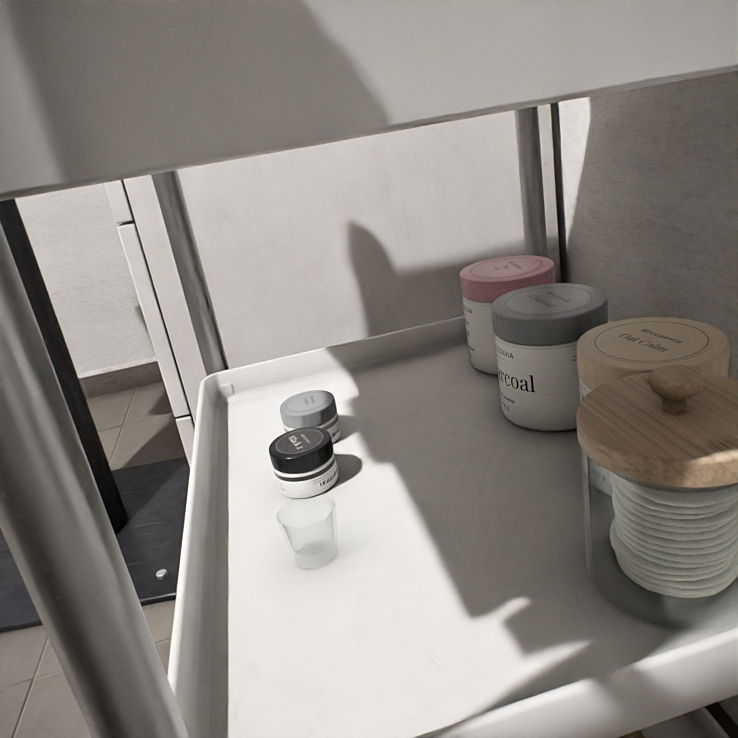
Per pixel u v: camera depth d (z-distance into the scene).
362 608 0.332
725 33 0.175
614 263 0.716
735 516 0.291
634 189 0.648
